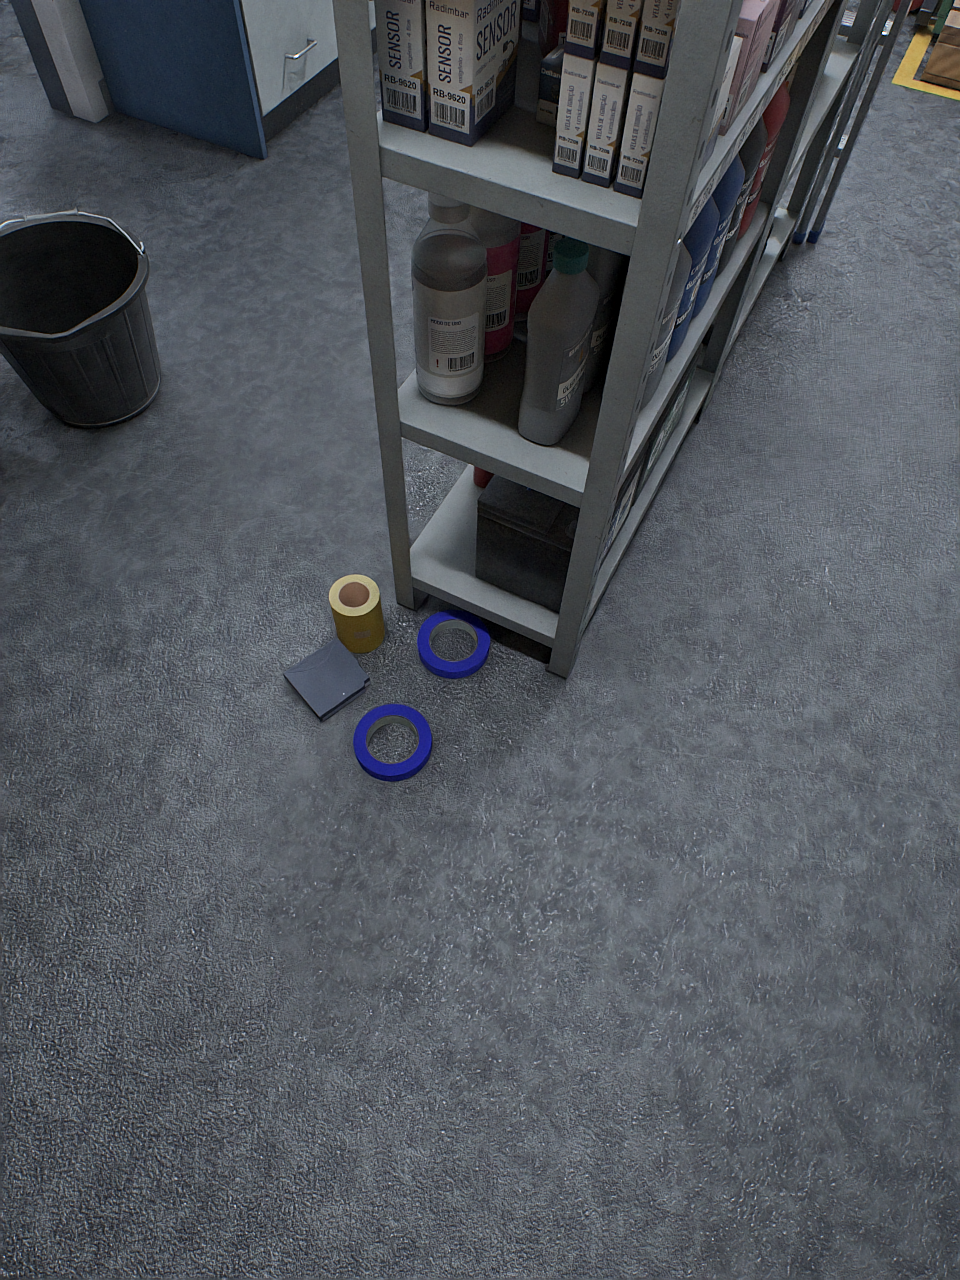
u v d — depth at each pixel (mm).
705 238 970
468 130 748
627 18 622
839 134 1774
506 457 1021
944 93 2387
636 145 690
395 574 1353
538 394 968
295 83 2110
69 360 1451
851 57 1573
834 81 1524
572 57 661
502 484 1196
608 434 900
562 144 719
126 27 2006
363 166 781
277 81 2049
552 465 1016
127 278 1590
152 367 1611
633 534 1421
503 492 1188
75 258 1586
